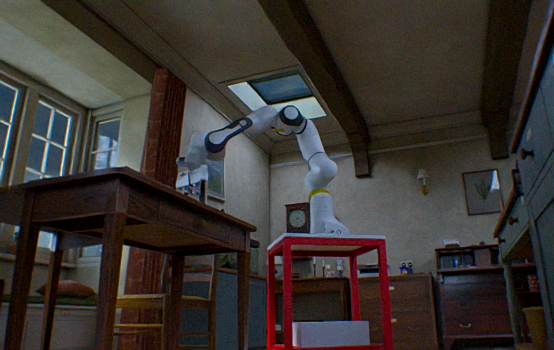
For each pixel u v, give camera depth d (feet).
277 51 13.014
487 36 12.291
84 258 12.031
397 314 14.593
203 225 4.828
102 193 3.779
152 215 4.116
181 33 12.071
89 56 10.786
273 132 18.685
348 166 18.521
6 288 10.185
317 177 6.801
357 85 15.003
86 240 5.426
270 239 18.861
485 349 13.313
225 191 15.608
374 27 11.965
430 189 17.003
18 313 3.778
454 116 17.157
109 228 3.615
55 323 9.684
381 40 12.542
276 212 19.123
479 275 13.953
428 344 13.966
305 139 7.037
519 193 4.441
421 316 14.297
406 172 17.543
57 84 12.022
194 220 4.791
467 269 13.045
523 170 4.044
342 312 15.690
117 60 10.999
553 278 3.372
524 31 11.028
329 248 7.047
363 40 12.538
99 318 3.408
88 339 10.515
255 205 17.909
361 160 18.016
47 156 12.067
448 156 17.108
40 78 11.689
